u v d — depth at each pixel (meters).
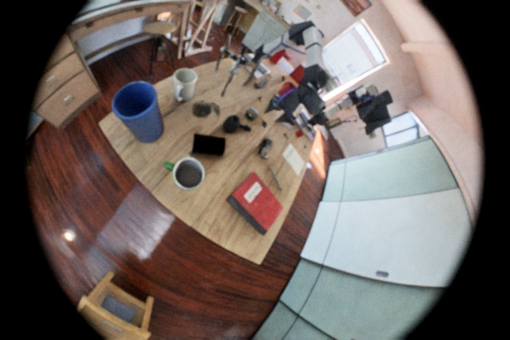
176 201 0.300
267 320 0.841
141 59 0.816
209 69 0.457
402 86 1.131
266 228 0.416
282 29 1.372
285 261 1.286
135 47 0.757
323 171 2.222
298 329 0.575
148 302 0.394
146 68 0.856
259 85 0.566
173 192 0.301
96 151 0.524
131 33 0.594
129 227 0.592
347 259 0.916
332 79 3.736
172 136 0.330
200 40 1.346
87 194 0.421
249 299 0.904
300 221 1.575
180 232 0.816
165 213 0.793
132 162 0.248
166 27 0.554
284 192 0.525
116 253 0.452
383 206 0.976
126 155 0.240
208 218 0.337
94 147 0.514
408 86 1.031
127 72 0.721
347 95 0.529
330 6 0.931
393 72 1.109
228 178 0.406
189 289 0.674
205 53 1.345
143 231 0.650
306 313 0.698
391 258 0.542
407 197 0.749
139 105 0.232
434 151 0.592
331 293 0.741
